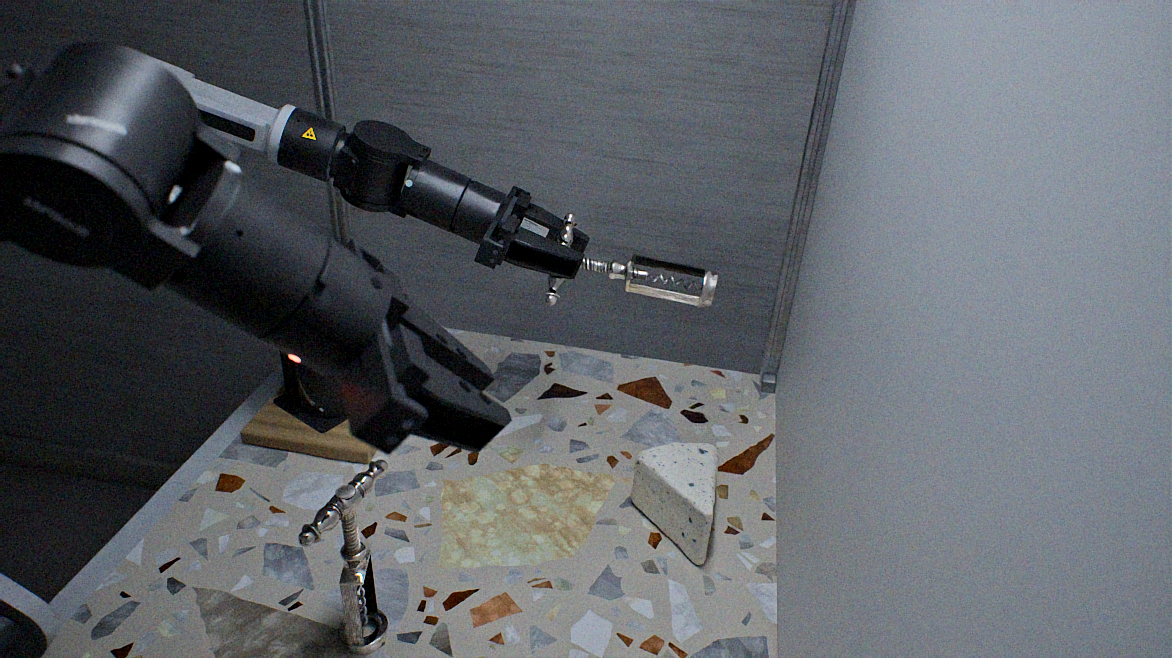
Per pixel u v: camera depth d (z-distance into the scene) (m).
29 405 2.060
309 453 0.886
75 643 0.676
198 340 1.842
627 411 0.984
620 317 1.598
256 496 0.830
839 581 0.492
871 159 0.591
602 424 0.959
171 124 0.322
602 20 1.321
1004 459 0.267
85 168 0.282
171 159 0.320
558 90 1.393
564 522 0.819
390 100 1.461
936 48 0.444
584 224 1.511
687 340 1.595
